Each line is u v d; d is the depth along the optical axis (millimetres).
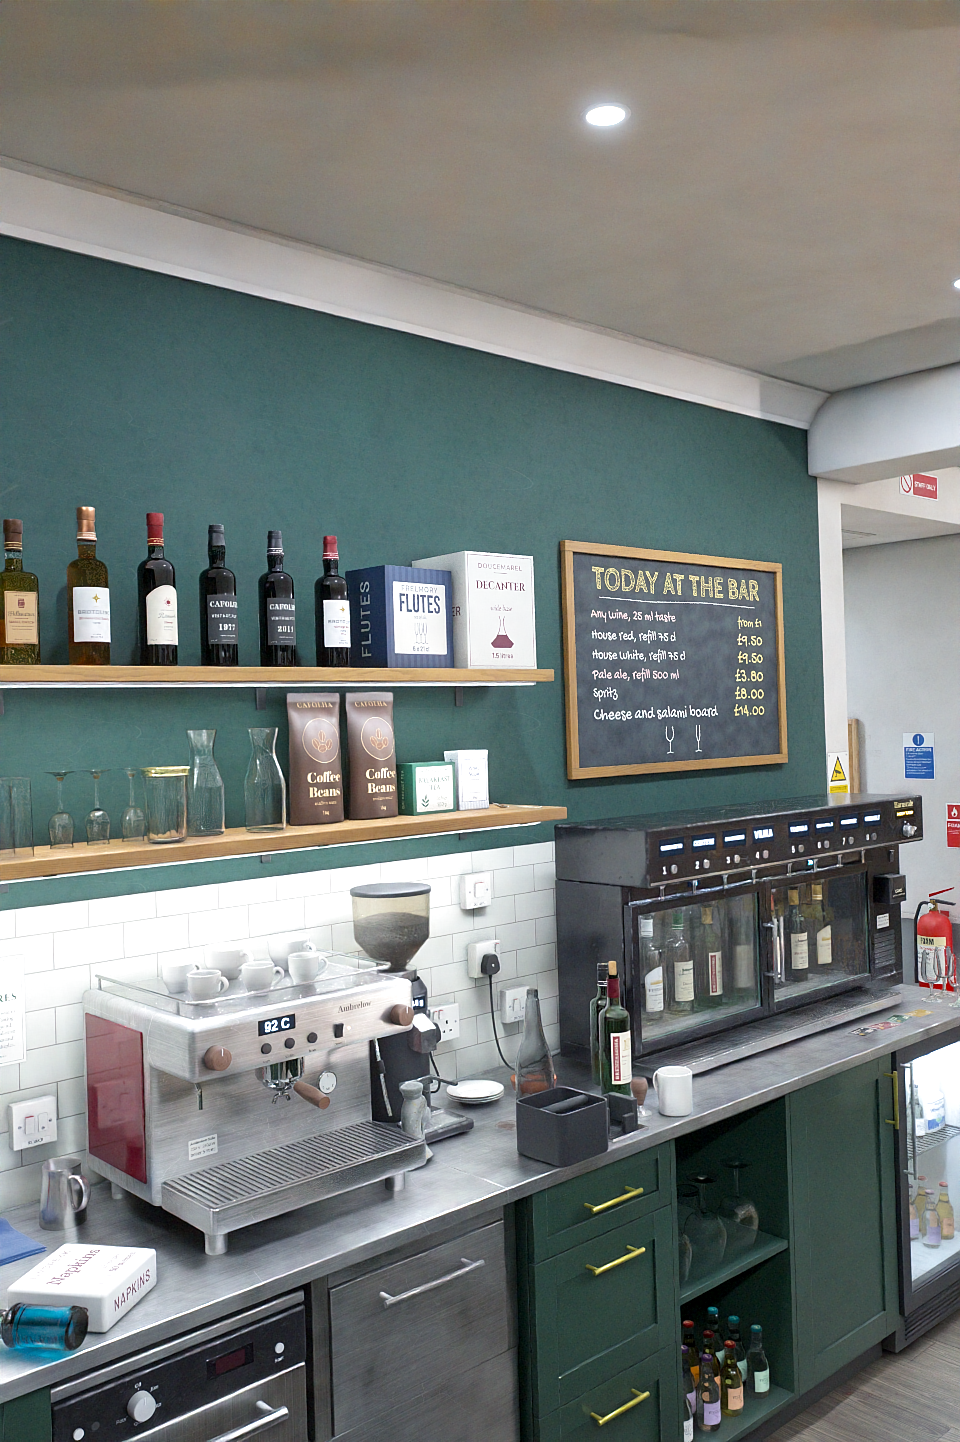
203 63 2048
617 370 3655
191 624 2719
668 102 2226
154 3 1875
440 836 3186
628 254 2953
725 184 2578
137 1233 2270
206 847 2429
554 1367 2548
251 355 2841
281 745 2868
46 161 2382
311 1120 2481
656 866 3108
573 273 3068
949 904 5336
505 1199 2428
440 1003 3157
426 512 3183
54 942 2481
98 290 2592
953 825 5431
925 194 2659
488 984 3271
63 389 2535
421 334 3170
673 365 3775
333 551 2758
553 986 3435
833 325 3546
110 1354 1872
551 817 3081
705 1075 3154
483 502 3318
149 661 2444
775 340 3672
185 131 2279
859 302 3352
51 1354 1837
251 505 2830
